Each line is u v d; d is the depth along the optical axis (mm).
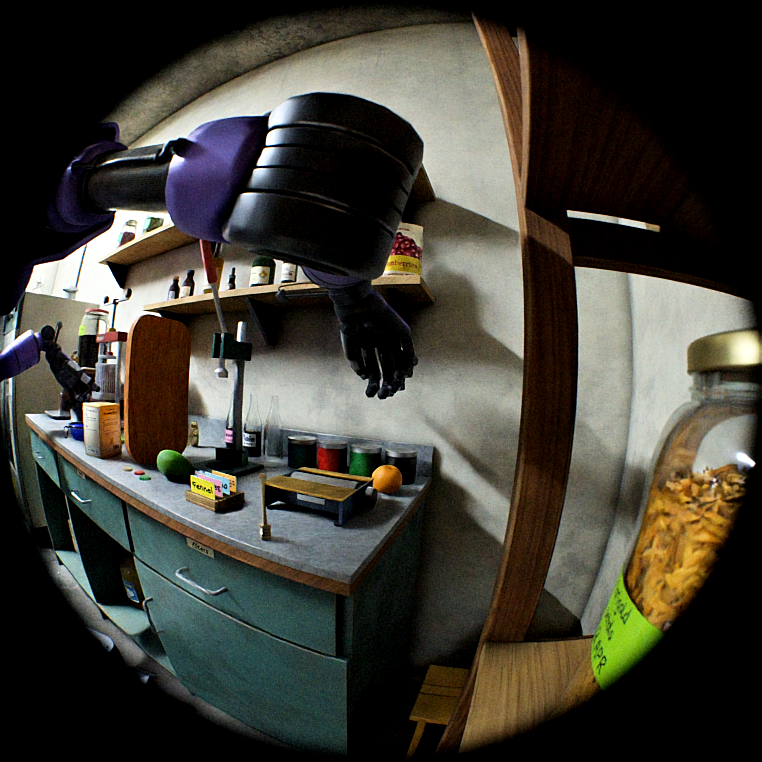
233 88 1373
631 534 649
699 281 197
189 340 943
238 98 1340
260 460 1021
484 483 937
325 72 1162
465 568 940
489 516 927
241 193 187
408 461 880
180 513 524
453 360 974
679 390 517
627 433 807
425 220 1005
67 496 824
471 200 961
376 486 780
